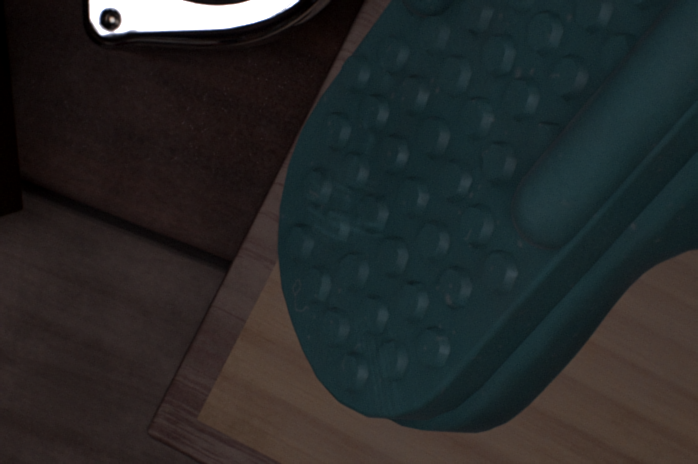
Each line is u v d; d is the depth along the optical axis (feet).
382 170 0.456
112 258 1.716
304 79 1.690
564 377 1.647
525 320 0.419
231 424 1.671
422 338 0.434
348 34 1.638
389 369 0.443
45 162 1.713
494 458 1.658
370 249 0.457
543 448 1.654
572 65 0.402
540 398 1.650
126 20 1.590
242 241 1.663
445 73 0.437
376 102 0.457
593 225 0.398
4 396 1.735
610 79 0.385
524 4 0.418
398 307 0.442
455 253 0.431
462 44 0.436
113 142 1.707
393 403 0.444
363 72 0.464
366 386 0.453
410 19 0.453
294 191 0.485
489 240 0.422
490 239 0.422
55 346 1.727
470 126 0.428
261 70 1.692
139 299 1.718
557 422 1.651
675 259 1.632
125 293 1.719
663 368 1.641
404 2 0.445
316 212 0.477
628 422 1.647
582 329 0.429
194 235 1.710
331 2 1.616
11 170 1.682
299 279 0.480
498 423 0.454
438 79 0.442
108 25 1.598
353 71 0.466
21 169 1.716
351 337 0.460
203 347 1.668
